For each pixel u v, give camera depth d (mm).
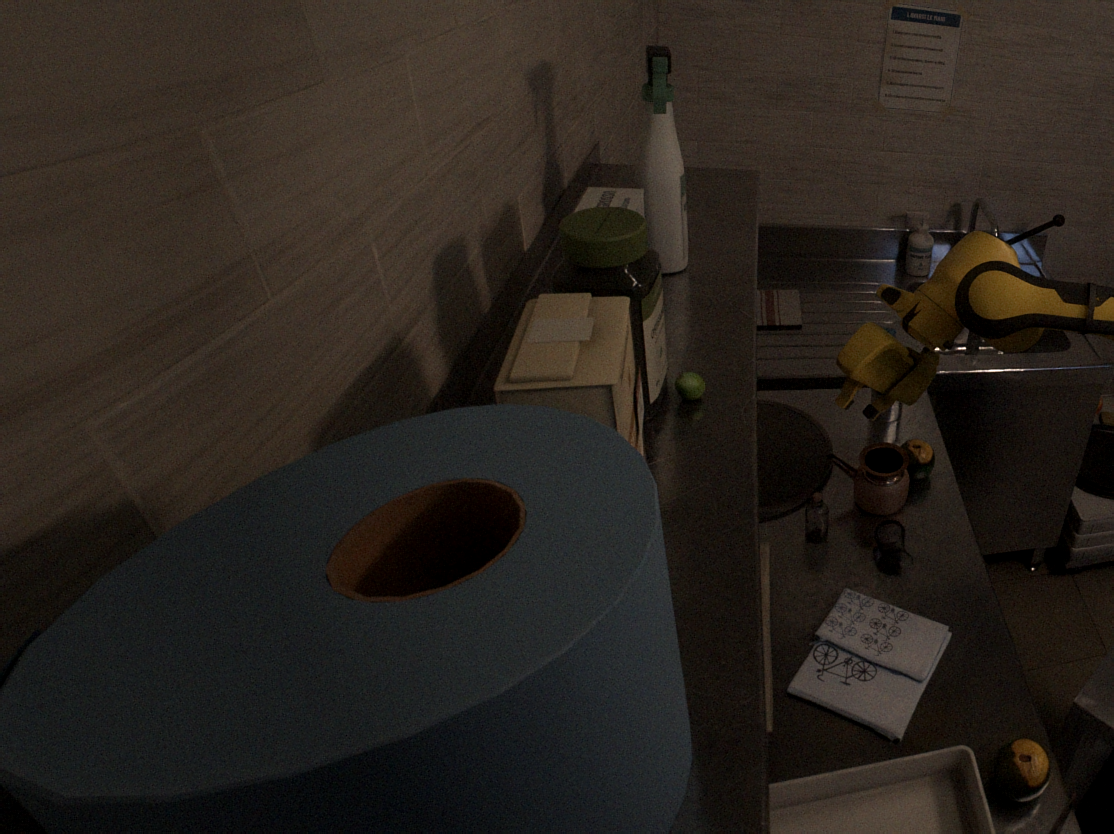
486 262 652
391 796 212
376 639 225
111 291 286
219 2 331
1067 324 890
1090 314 887
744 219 1042
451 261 574
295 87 377
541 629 240
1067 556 2213
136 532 301
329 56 404
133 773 191
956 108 2039
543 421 331
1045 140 2181
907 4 1852
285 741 199
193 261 318
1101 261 2468
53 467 272
